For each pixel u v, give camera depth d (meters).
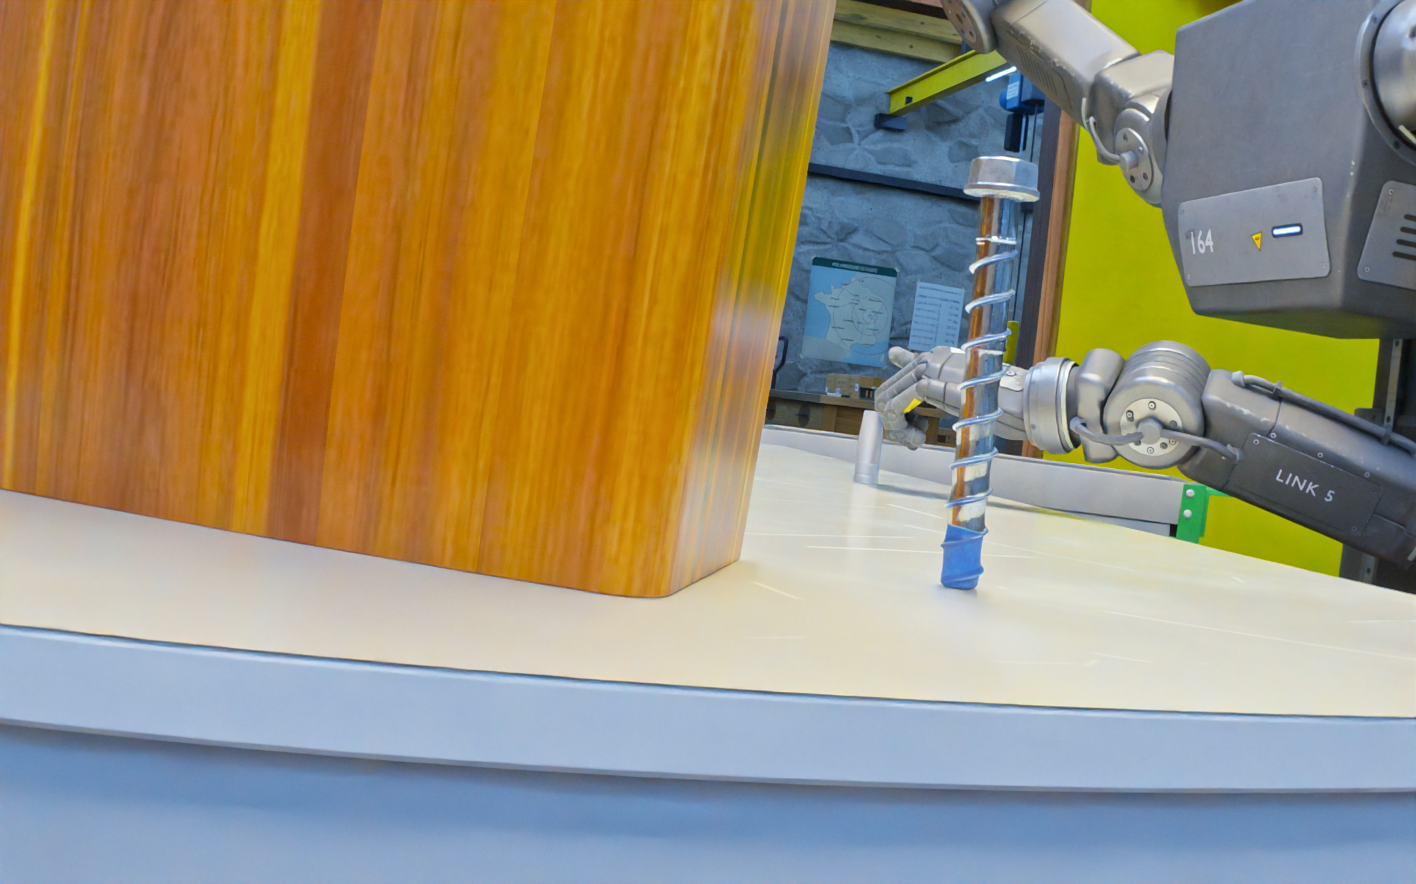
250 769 0.265
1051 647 0.377
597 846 0.284
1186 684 0.340
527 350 0.379
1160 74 1.210
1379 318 0.919
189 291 0.399
